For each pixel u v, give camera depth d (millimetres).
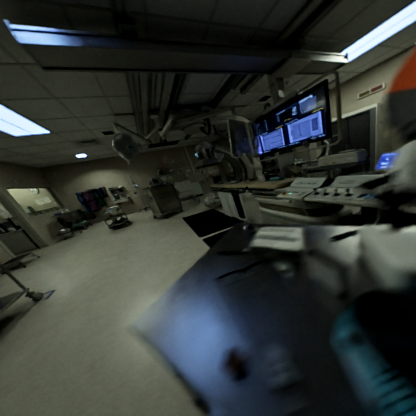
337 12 1616
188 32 1474
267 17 1493
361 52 2458
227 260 483
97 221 6028
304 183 1529
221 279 360
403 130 221
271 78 2157
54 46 1085
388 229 196
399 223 178
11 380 903
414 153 188
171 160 6656
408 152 193
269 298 319
